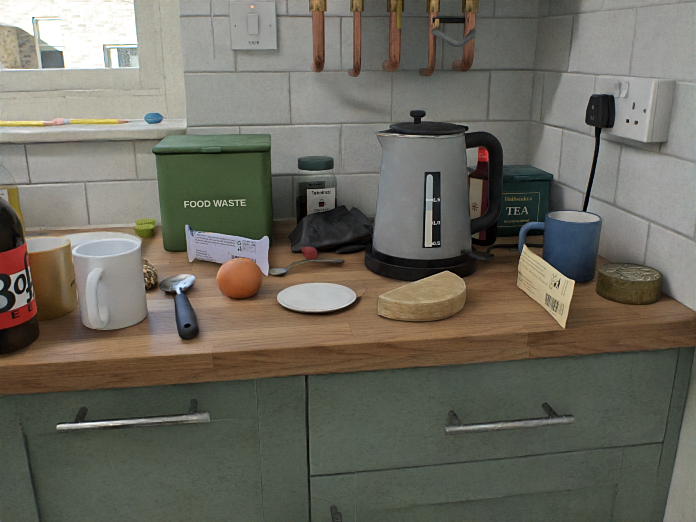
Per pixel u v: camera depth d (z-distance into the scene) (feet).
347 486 2.800
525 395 2.790
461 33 4.164
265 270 3.267
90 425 2.389
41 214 4.128
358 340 2.548
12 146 3.980
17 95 4.344
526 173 3.880
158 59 4.405
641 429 2.937
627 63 3.225
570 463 2.937
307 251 3.458
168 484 2.701
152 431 2.617
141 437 2.618
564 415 2.703
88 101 4.421
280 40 4.020
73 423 2.387
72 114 4.431
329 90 4.154
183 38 3.936
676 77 2.856
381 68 4.159
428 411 2.743
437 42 4.160
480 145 3.316
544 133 4.189
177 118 4.542
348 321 2.727
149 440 2.627
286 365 2.512
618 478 3.009
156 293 3.048
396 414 2.725
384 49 4.126
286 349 2.492
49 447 2.574
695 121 2.748
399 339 2.555
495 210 3.443
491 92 4.307
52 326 2.683
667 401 2.911
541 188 3.876
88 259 2.549
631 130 3.031
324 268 3.389
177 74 4.452
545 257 3.214
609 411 2.880
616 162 3.373
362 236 3.605
